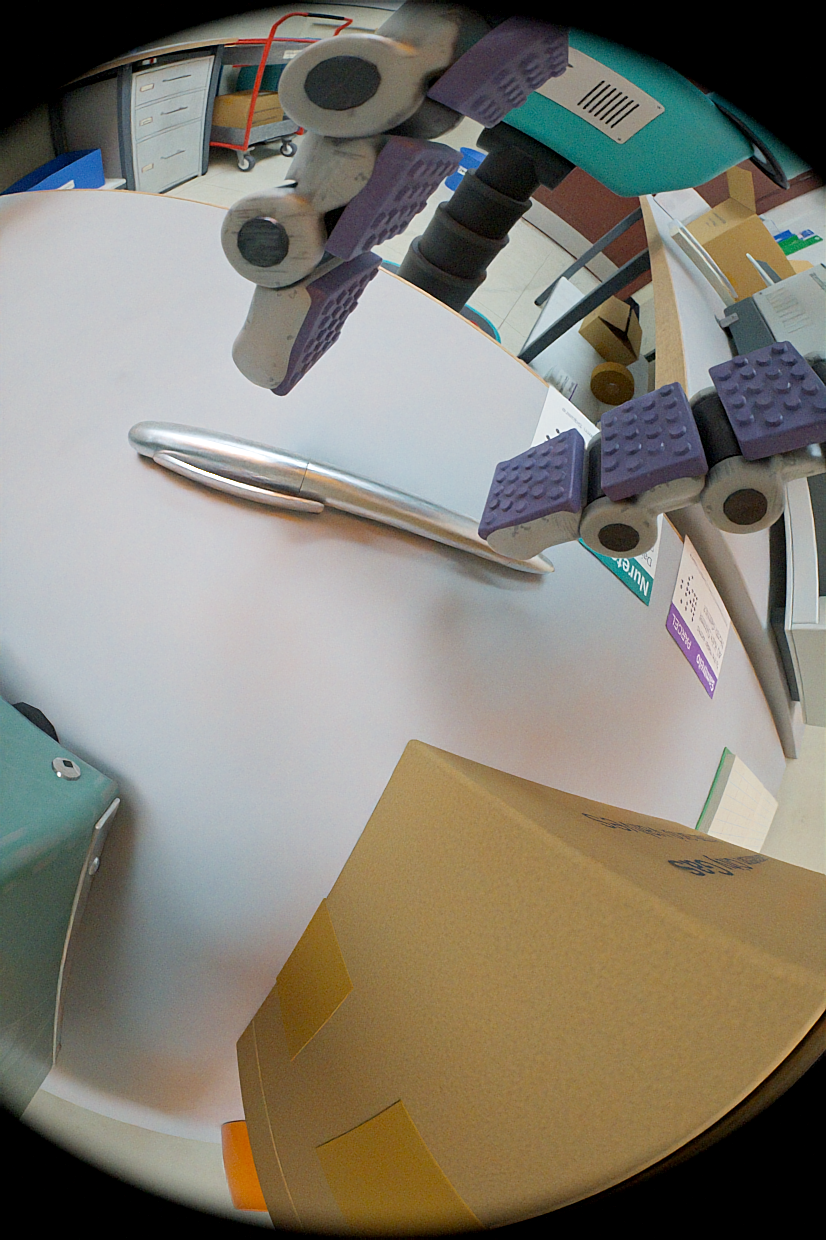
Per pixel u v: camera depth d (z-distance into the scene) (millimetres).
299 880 96
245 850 92
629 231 965
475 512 117
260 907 92
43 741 61
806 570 154
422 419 112
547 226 1224
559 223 1164
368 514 98
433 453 113
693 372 164
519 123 128
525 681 123
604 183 174
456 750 114
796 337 130
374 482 95
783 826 282
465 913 53
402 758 105
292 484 89
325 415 101
